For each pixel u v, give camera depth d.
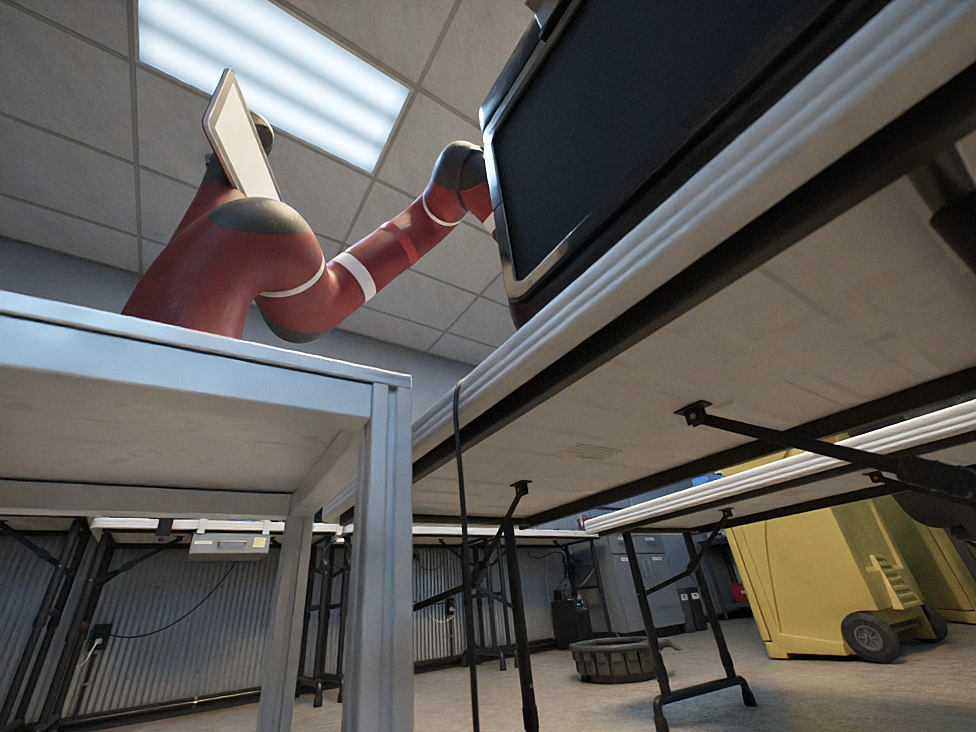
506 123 0.593
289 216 0.612
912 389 0.586
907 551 3.266
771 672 1.898
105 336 0.297
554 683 2.118
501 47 2.050
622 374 0.474
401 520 0.345
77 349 0.284
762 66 0.272
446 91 2.203
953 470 0.361
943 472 0.366
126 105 2.136
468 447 0.568
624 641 2.317
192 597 2.447
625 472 0.869
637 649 2.000
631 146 0.368
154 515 0.606
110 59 1.963
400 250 0.874
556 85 0.498
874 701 1.332
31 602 2.096
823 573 2.117
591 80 0.439
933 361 0.515
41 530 2.170
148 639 2.268
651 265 0.304
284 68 2.049
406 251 0.884
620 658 1.968
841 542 2.083
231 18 1.866
